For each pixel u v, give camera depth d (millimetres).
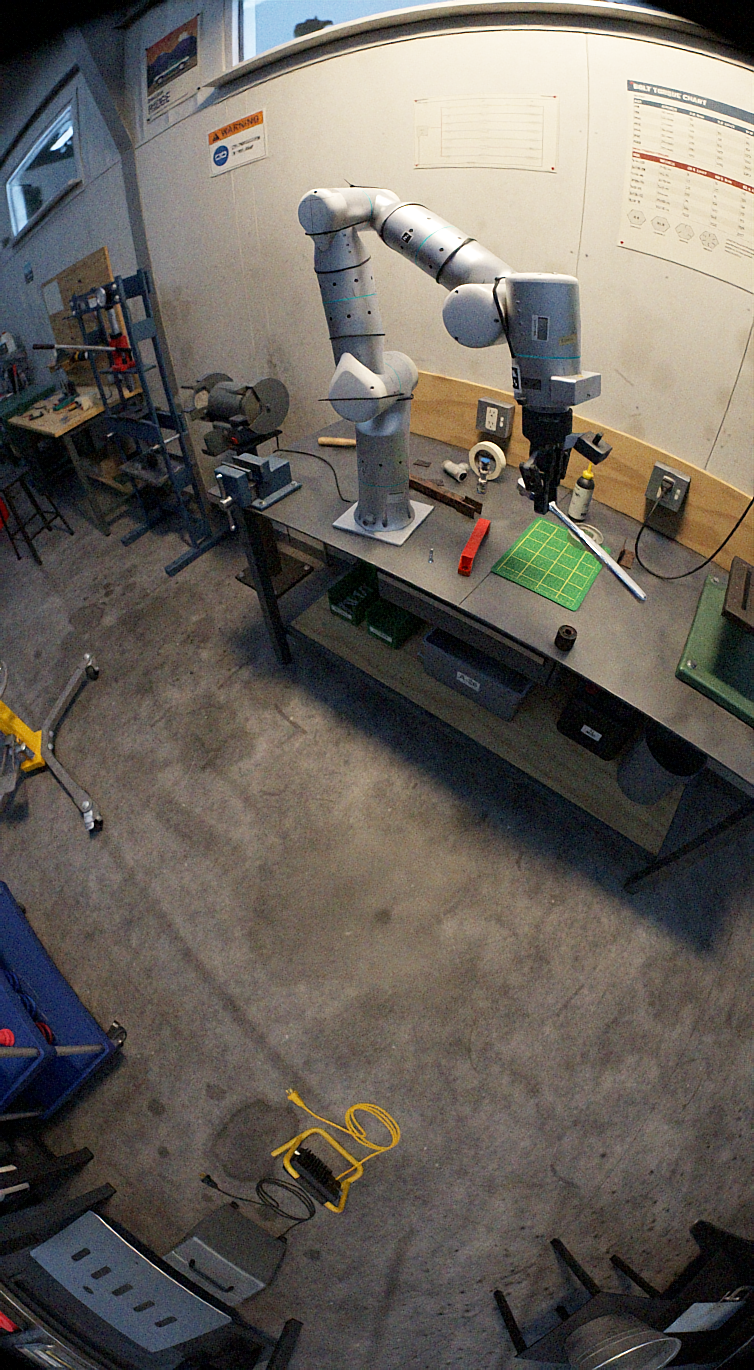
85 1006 1217
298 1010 1274
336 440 1391
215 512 2778
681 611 971
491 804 1666
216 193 959
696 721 800
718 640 881
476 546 1018
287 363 1551
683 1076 1034
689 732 787
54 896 1442
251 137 690
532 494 675
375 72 374
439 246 483
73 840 1578
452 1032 1227
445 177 677
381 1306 577
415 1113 1073
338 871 1541
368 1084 1134
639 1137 929
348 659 1780
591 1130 979
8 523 3080
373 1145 1001
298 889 1505
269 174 834
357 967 1357
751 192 287
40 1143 844
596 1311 307
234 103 539
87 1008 1214
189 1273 482
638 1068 1085
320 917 1451
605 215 577
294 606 2247
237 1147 983
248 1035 1219
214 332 1606
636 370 874
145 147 760
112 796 1692
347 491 1240
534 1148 968
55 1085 906
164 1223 746
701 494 985
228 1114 1052
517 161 549
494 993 1293
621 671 870
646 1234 653
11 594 2480
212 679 2009
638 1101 1013
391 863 1555
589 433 546
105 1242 540
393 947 1393
